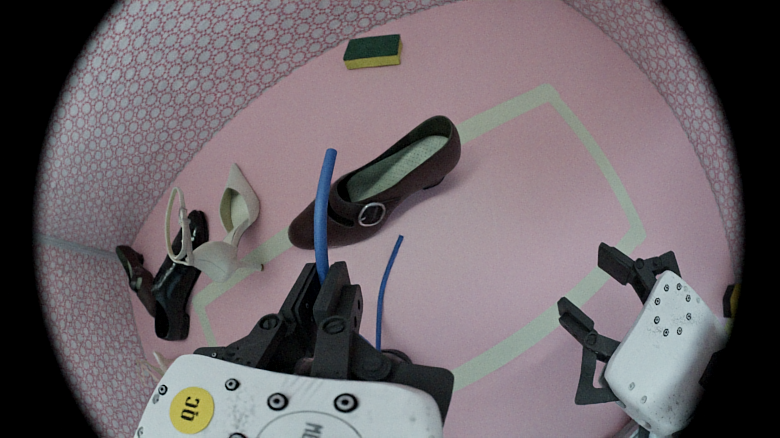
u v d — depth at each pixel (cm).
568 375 25.7
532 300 29.5
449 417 28.4
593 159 30.4
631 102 29.3
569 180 31.0
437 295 32.2
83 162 19.0
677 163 24.3
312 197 38.4
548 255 30.0
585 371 11.7
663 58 17.4
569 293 28.3
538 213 31.3
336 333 9.0
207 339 38.4
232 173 40.1
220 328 38.1
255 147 43.3
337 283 11.5
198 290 40.7
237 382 5.7
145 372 39.3
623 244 27.1
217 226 42.0
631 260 13.5
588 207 29.6
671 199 24.5
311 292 11.8
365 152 38.0
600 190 29.5
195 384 5.2
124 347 35.9
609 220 28.4
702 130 15.8
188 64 27.6
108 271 41.5
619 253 14.1
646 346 8.1
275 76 44.2
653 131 27.1
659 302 8.9
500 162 33.6
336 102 41.2
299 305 10.3
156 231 48.1
